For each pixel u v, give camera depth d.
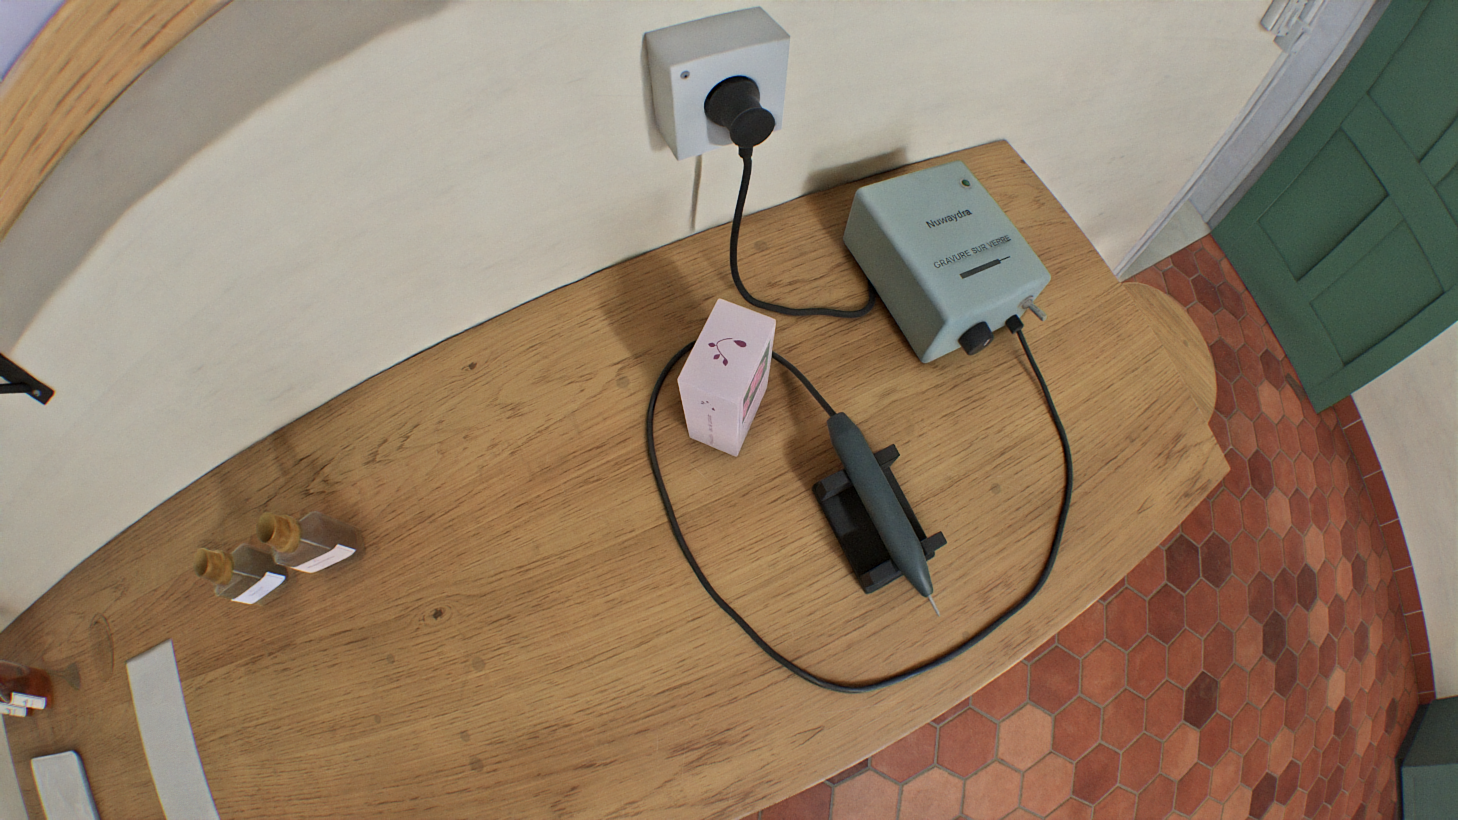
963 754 1.095
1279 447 1.414
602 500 0.416
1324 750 0.958
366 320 0.392
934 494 0.425
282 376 0.380
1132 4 0.432
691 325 0.475
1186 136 0.815
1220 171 1.618
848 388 0.457
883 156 0.535
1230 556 1.269
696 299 0.485
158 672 0.304
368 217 0.316
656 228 0.485
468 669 0.360
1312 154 1.145
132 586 0.336
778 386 0.456
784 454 0.435
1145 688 1.134
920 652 0.378
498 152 0.335
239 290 0.287
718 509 0.417
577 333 0.470
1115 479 0.432
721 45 0.300
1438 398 0.922
